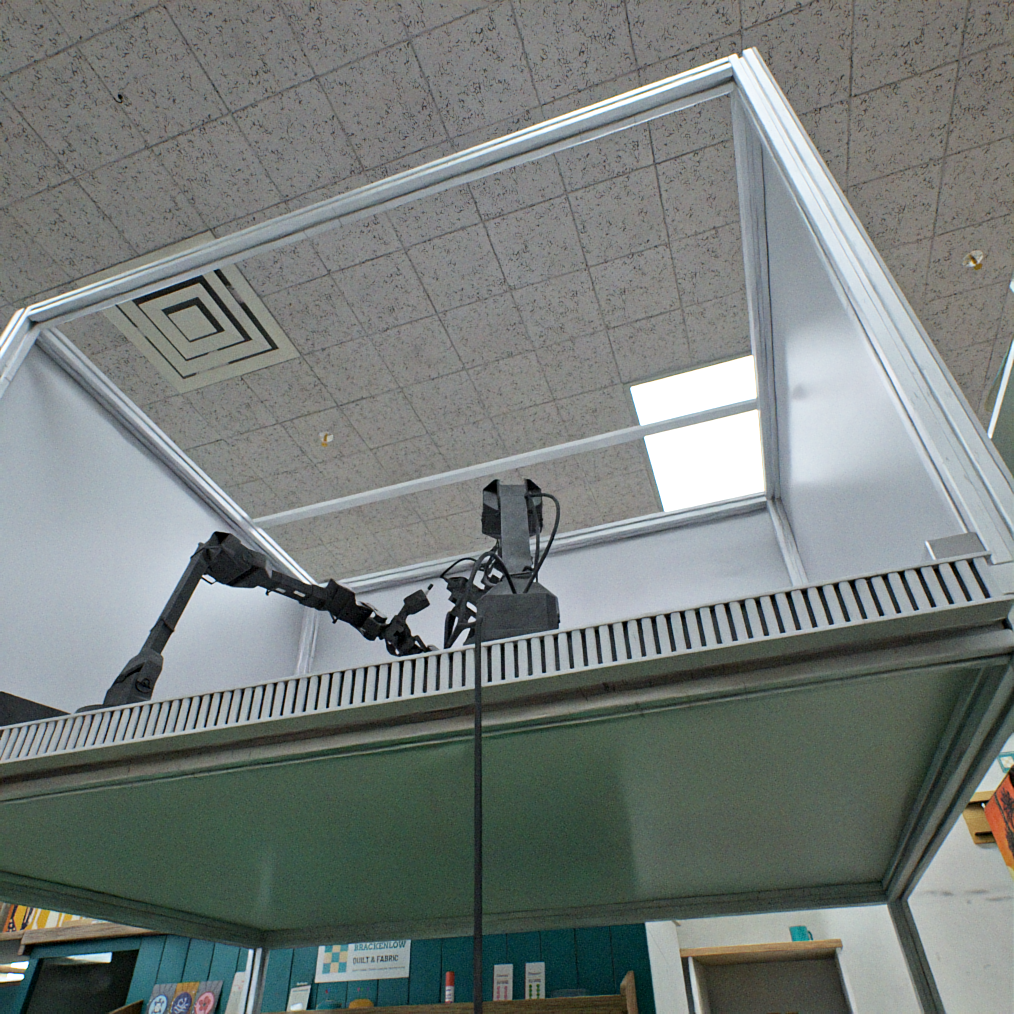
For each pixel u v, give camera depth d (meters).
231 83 2.130
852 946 3.411
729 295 2.755
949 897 3.398
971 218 2.520
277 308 2.760
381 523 3.847
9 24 2.009
